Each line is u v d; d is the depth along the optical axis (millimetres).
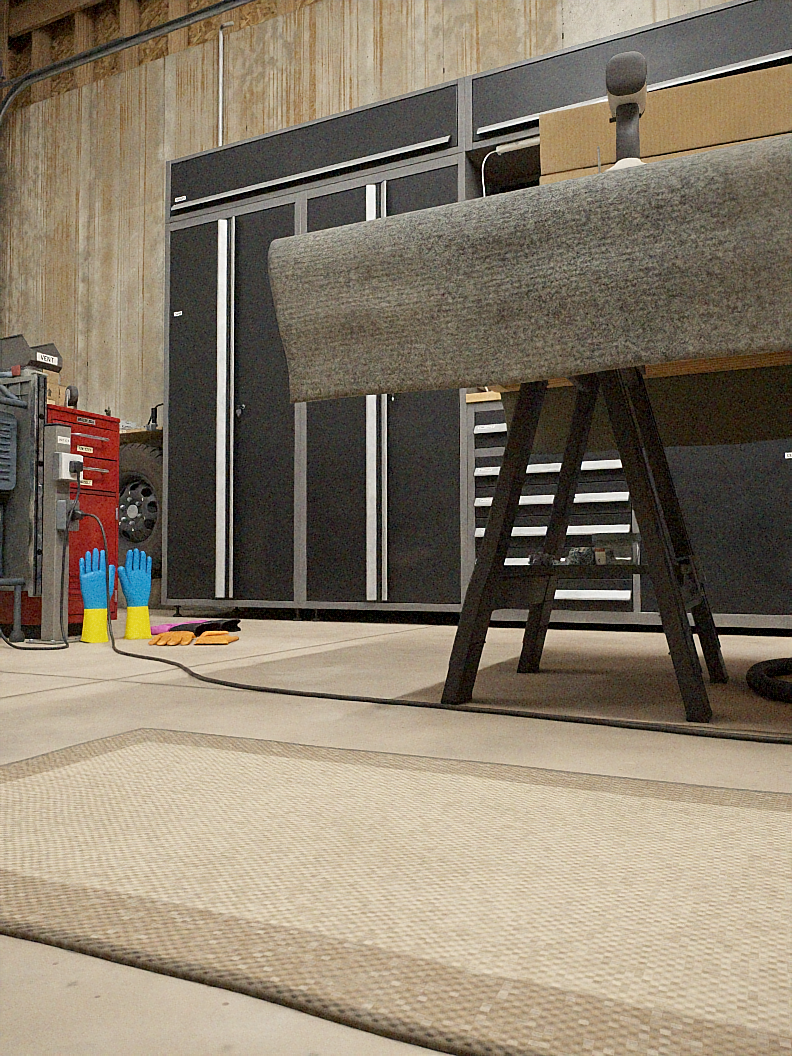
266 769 997
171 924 567
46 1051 429
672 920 570
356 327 1284
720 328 1055
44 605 2724
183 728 1280
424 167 3516
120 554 4633
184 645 2619
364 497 3585
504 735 1219
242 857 697
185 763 1029
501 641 2719
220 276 3951
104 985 496
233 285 3909
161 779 952
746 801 856
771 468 2872
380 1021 445
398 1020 446
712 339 1059
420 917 577
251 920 573
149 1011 467
